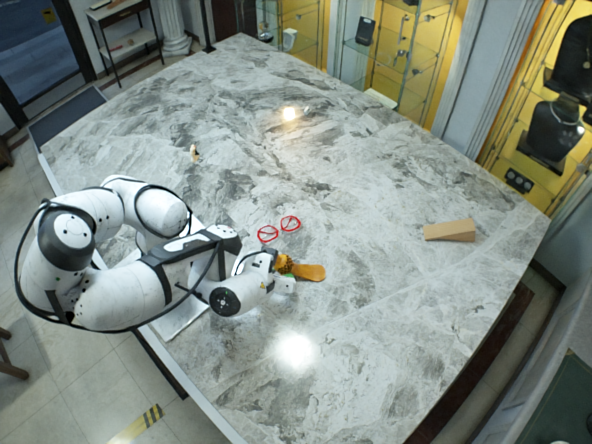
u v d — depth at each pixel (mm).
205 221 1242
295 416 906
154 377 1765
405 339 1023
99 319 540
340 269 1148
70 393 1669
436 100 2092
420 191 1322
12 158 2691
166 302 679
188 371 966
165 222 779
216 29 3433
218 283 807
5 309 1913
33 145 2771
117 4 2623
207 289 799
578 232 1710
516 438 739
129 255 1149
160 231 786
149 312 635
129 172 1369
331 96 1623
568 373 819
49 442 1508
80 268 514
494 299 1086
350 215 1260
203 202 1286
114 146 1455
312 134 1478
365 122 1526
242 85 1671
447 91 1882
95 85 3233
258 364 984
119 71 3348
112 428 1590
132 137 1483
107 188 715
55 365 1748
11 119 2789
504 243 1202
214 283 812
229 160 1397
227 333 1031
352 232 1222
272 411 913
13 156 2705
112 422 1608
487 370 1785
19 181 2529
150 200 783
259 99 1607
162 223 776
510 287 1108
